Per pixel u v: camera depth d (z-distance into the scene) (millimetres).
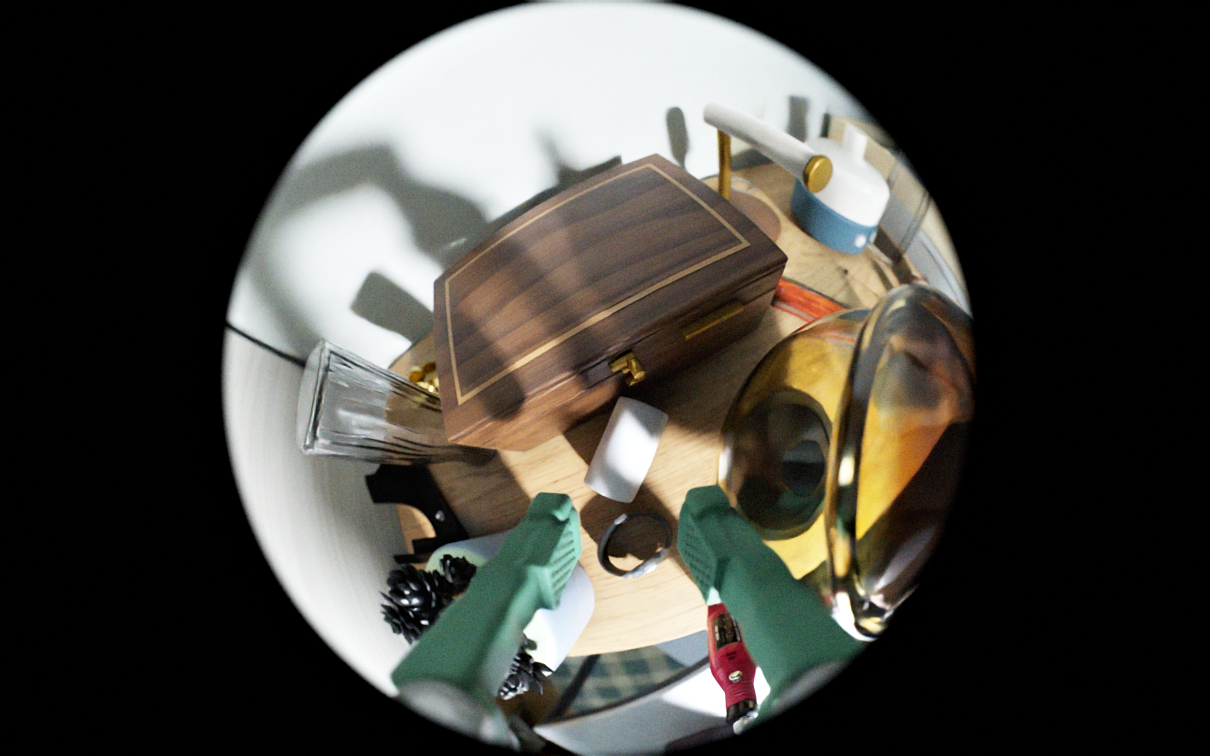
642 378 189
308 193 101
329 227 157
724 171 217
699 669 191
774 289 162
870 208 129
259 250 83
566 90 162
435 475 291
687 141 256
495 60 102
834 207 165
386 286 279
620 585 199
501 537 194
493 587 53
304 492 185
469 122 159
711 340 198
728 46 101
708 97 188
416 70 71
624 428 197
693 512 86
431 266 297
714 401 225
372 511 300
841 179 130
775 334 222
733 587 53
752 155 287
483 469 272
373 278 256
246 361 122
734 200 262
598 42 108
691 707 150
